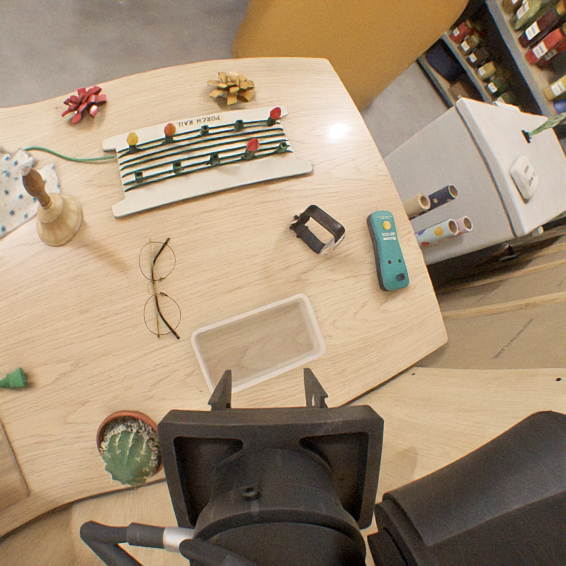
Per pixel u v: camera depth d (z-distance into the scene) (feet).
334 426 0.440
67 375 1.214
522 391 0.962
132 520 0.940
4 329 1.120
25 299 1.189
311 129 1.846
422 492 0.211
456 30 5.530
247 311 1.546
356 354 1.695
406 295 1.865
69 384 1.210
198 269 1.503
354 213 1.836
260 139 1.682
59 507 1.536
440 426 1.071
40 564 0.813
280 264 1.638
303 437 0.481
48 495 1.048
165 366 1.382
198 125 1.579
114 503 1.098
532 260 3.724
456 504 0.177
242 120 1.576
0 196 1.110
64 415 1.168
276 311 1.592
